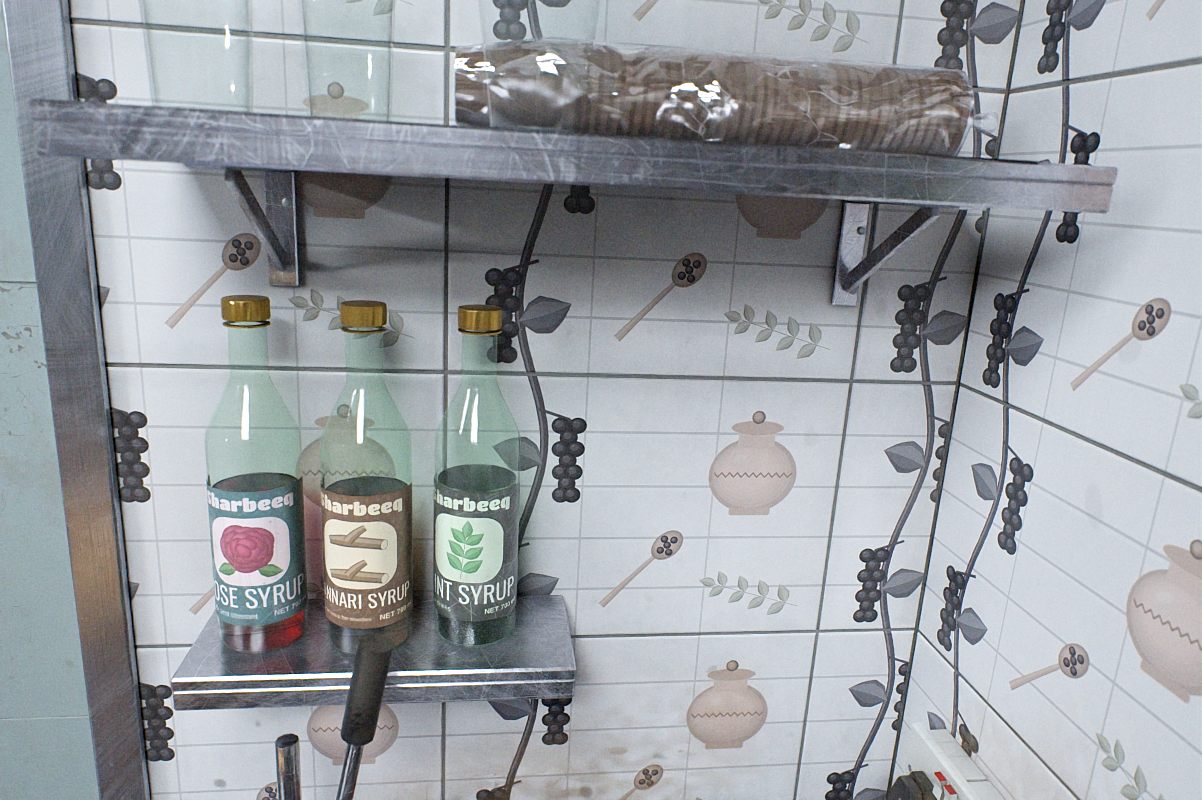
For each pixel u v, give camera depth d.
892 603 0.865
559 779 0.868
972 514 0.781
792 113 0.630
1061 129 0.669
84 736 0.844
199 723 0.797
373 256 0.704
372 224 0.697
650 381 0.766
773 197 0.736
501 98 0.605
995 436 0.748
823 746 0.901
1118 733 0.598
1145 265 0.581
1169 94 0.563
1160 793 0.561
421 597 0.787
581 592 0.814
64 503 0.711
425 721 0.829
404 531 0.676
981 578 0.765
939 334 0.792
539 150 0.490
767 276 0.754
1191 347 0.542
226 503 0.643
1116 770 0.600
